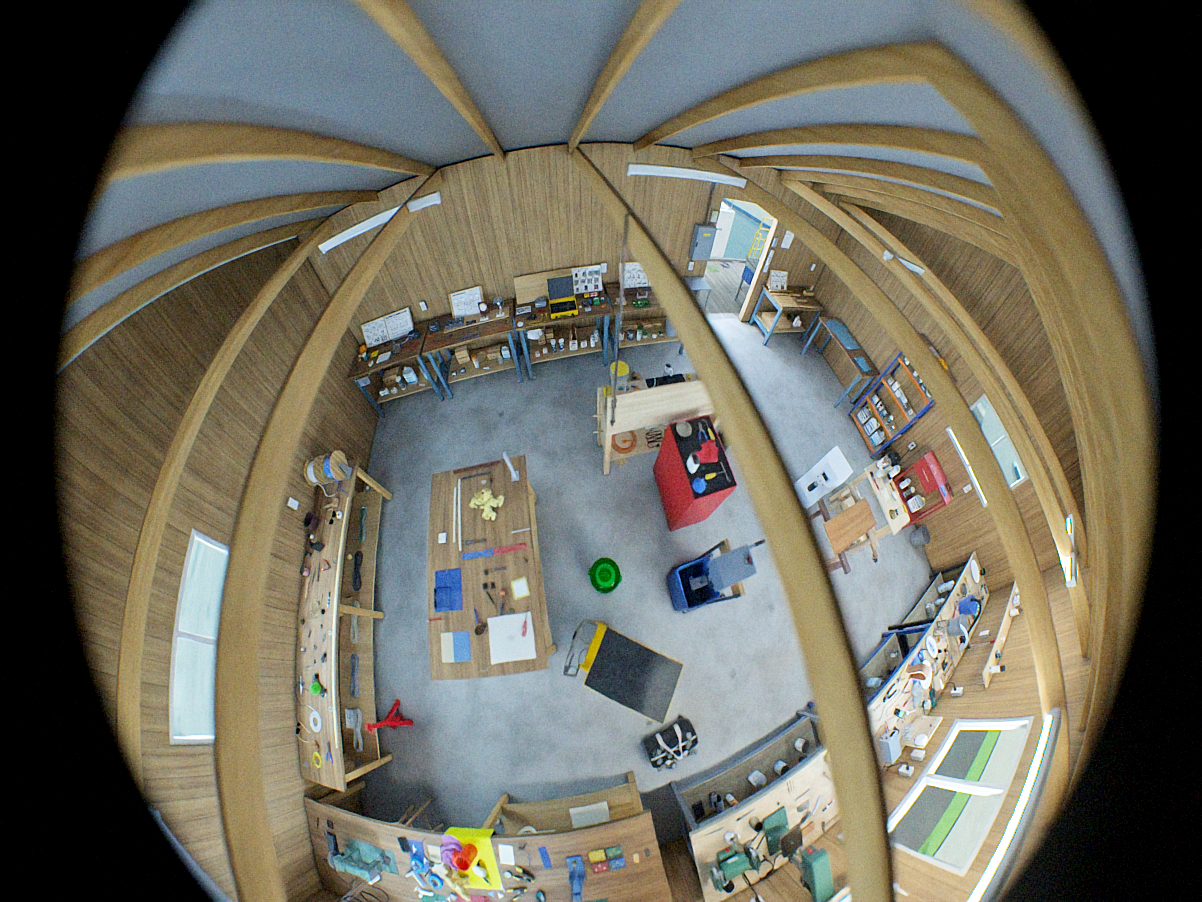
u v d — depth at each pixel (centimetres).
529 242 304.0
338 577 176.9
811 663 42.0
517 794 163.6
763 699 208.9
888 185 146.8
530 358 387.1
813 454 353.0
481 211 257.6
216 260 65.4
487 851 93.5
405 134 107.4
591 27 57.3
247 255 112.3
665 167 180.9
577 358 422.4
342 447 269.1
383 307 294.9
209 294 78.1
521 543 210.5
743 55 64.6
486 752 181.1
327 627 153.5
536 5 42.6
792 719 194.1
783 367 438.9
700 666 230.4
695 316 77.0
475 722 194.4
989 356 139.6
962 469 207.5
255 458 46.4
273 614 123.3
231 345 89.0
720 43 60.4
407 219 152.8
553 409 374.3
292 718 101.1
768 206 181.5
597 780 176.4
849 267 127.9
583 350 397.1
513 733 193.8
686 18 49.7
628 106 140.3
